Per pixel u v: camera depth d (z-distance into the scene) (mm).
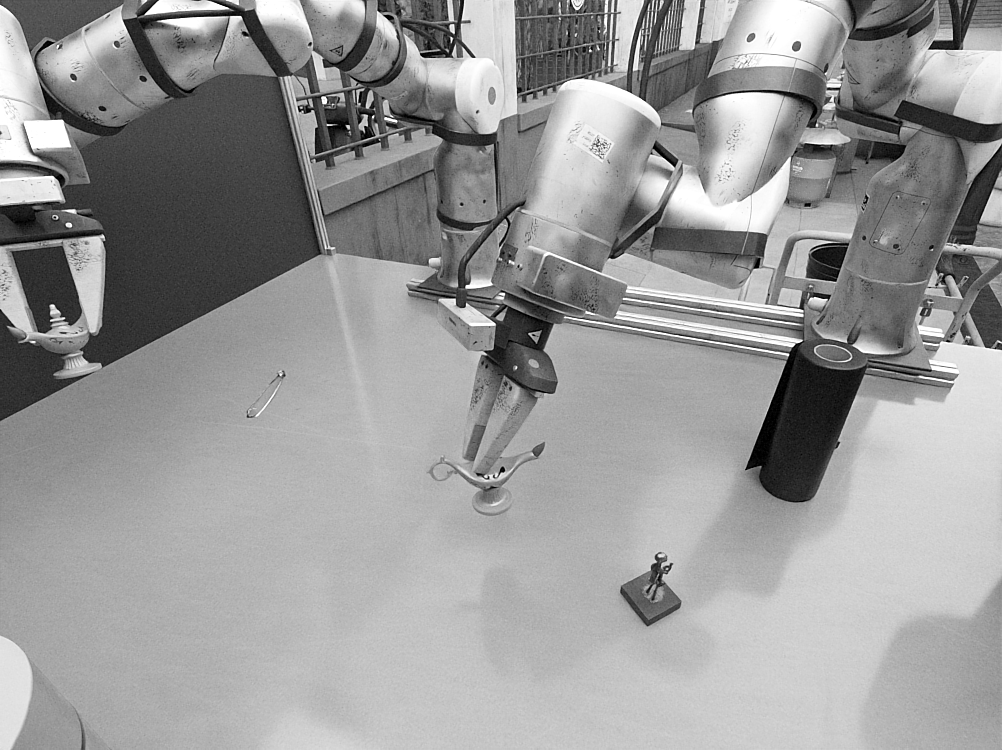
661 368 949
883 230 812
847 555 615
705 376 923
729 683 504
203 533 677
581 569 613
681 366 952
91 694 518
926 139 734
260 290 1294
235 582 616
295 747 473
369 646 547
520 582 602
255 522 689
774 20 467
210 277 1190
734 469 736
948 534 634
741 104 482
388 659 535
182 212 1102
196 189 1119
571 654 532
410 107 1003
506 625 560
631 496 702
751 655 525
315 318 1160
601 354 995
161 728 490
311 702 504
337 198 2295
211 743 478
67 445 833
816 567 604
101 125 706
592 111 446
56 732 315
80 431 861
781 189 499
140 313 1066
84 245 629
